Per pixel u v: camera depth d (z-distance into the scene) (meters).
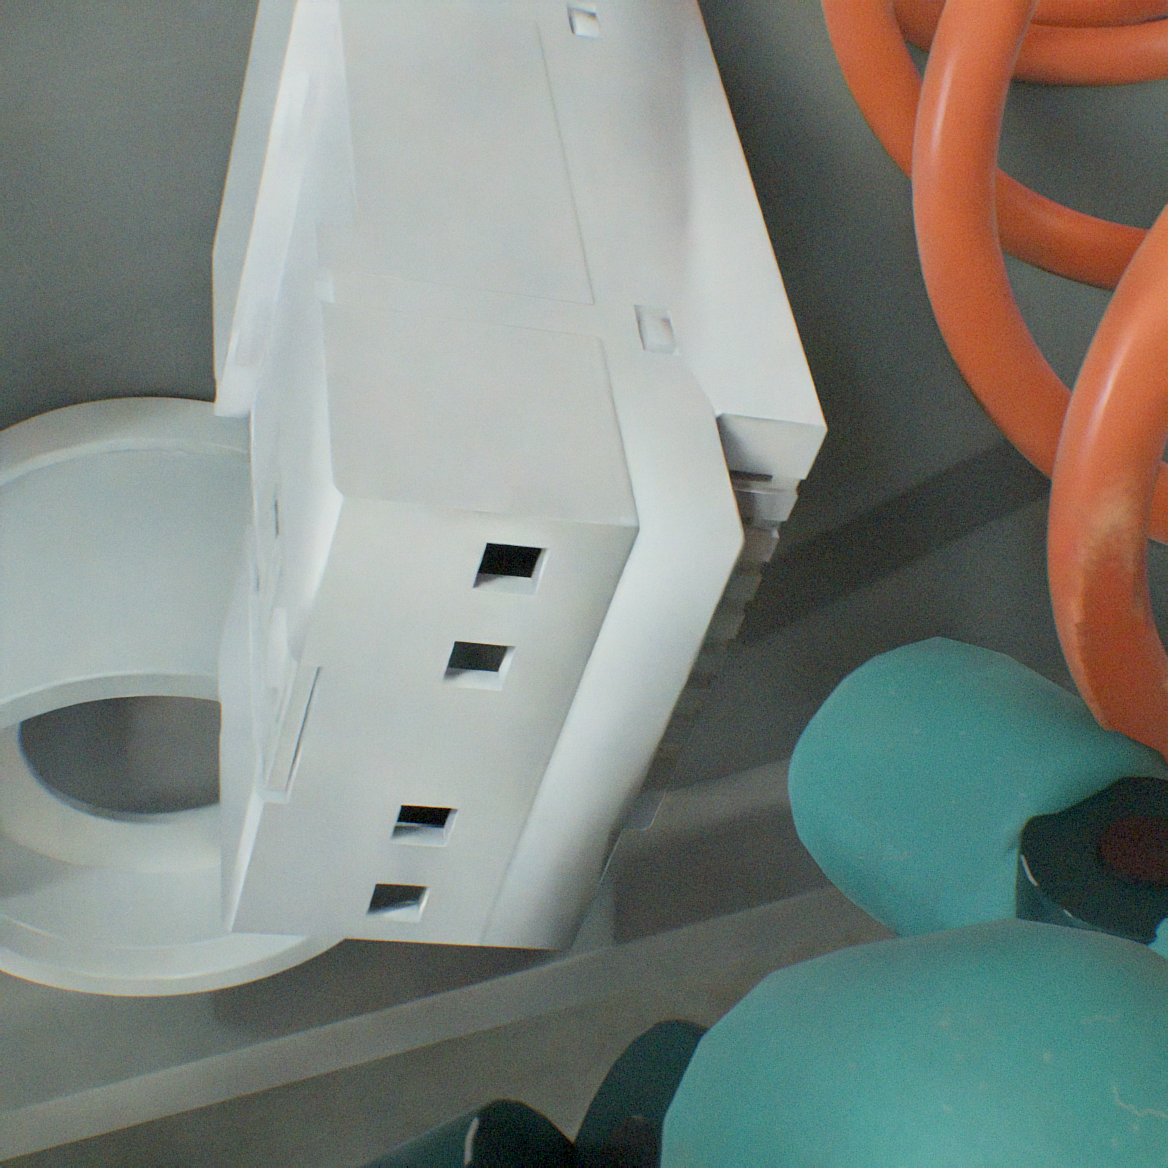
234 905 0.194
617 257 0.191
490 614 0.171
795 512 0.307
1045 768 0.149
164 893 0.298
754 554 0.192
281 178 0.223
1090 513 0.138
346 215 0.193
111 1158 0.466
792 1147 0.086
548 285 0.186
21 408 0.277
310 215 0.215
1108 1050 0.082
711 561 0.170
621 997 0.456
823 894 0.335
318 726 0.178
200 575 0.260
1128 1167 0.080
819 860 0.162
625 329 0.184
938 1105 0.082
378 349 0.174
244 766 0.192
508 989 0.342
